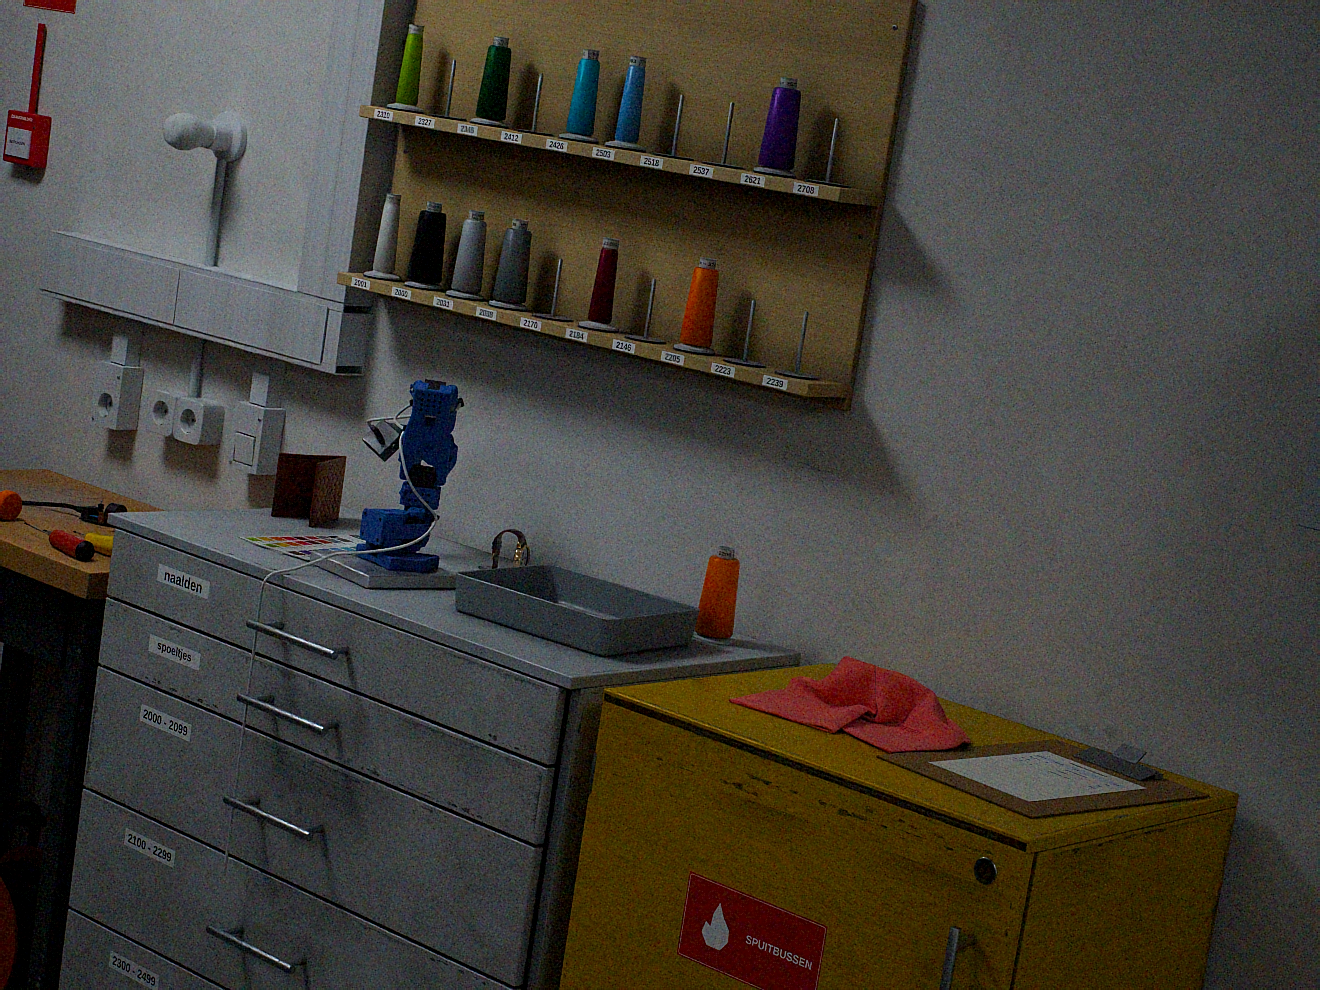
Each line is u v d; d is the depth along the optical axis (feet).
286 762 11.141
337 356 12.872
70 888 12.565
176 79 13.943
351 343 12.925
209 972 11.497
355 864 10.869
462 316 12.506
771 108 11.002
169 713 11.648
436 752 10.545
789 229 11.209
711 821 9.610
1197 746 10.020
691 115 11.556
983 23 10.602
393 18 12.674
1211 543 9.967
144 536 11.745
